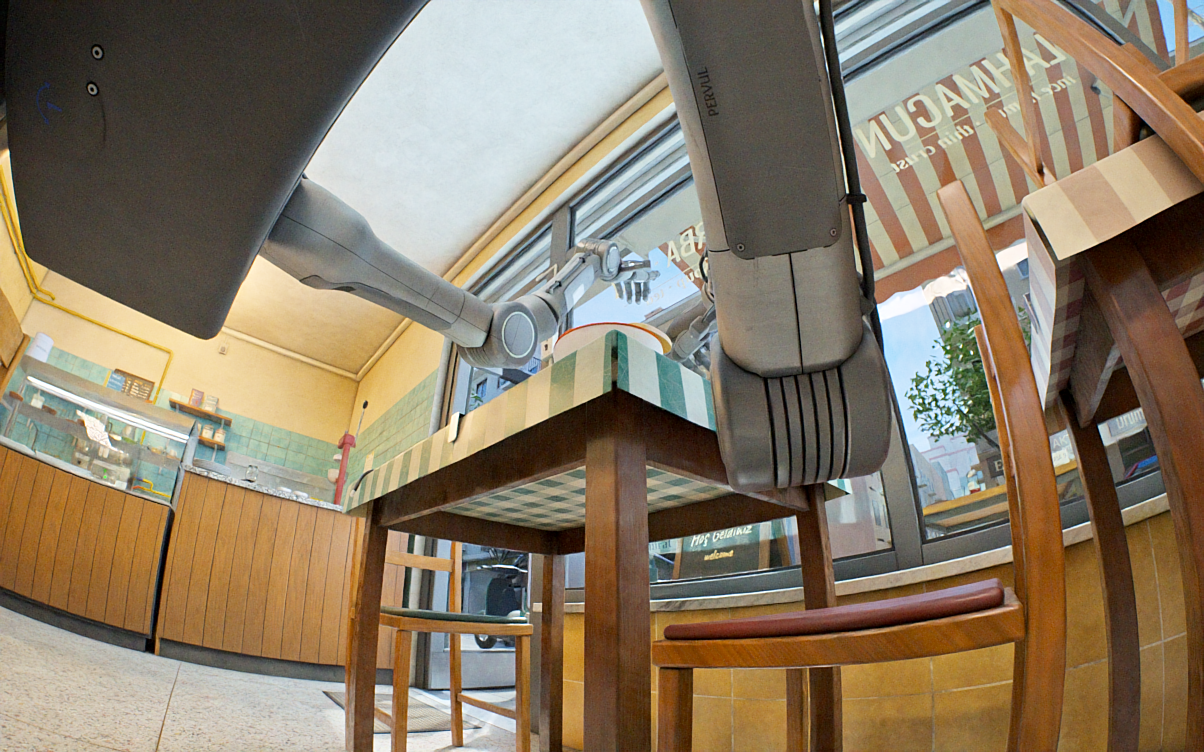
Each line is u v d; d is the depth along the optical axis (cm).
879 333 24.2
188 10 9.4
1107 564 41.2
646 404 58.7
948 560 79.6
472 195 280.8
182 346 366.8
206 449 360.8
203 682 130.4
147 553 154.1
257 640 178.7
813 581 79.5
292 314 388.4
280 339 425.6
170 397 346.9
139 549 151.8
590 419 54.5
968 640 27.9
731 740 97.8
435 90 212.6
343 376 487.1
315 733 112.1
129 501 155.0
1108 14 56.2
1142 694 35.7
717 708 104.3
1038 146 47.3
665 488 96.2
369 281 52.7
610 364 47.0
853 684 82.9
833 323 22.1
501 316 69.0
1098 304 27.4
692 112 19.3
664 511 114.1
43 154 11.9
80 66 9.3
